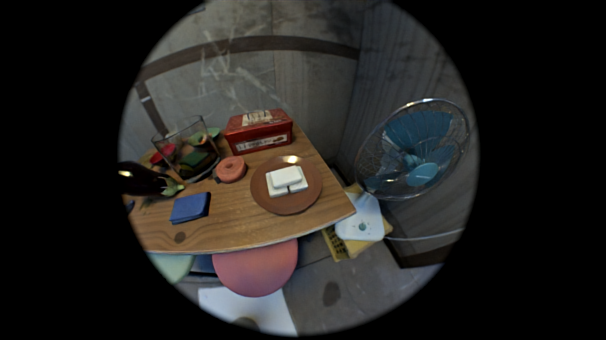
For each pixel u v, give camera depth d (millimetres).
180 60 268
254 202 229
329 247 543
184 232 154
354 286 374
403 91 340
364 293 336
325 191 254
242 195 240
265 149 375
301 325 242
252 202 228
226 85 414
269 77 457
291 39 369
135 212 145
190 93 368
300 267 478
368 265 449
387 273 390
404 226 410
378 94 462
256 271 218
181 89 340
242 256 244
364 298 315
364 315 246
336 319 254
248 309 279
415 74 269
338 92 604
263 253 258
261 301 320
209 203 214
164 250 114
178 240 138
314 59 453
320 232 631
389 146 249
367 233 383
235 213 205
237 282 189
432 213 283
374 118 528
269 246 275
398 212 450
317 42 400
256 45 349
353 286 375
